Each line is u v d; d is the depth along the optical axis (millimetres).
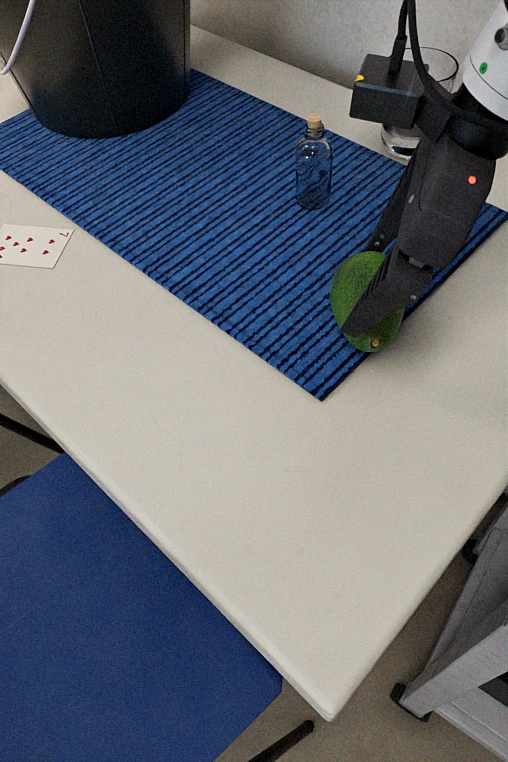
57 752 598
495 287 565
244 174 686
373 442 471
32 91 704
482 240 599
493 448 463
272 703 1009
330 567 414
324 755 961
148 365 530
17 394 523
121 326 560
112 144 738
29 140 753
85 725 611
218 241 619
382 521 432
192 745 589
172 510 446
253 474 460
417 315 549
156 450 477
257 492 451
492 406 485
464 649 588
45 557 720
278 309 557
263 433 482
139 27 642
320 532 429
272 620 395
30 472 1300
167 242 622
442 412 485
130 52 659
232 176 685
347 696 368
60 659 652
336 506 441
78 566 712
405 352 524
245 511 442
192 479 460
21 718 620
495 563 916
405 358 520
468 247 594
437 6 685
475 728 799
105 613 678
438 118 357
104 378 524
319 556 419
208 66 853
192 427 489
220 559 421
